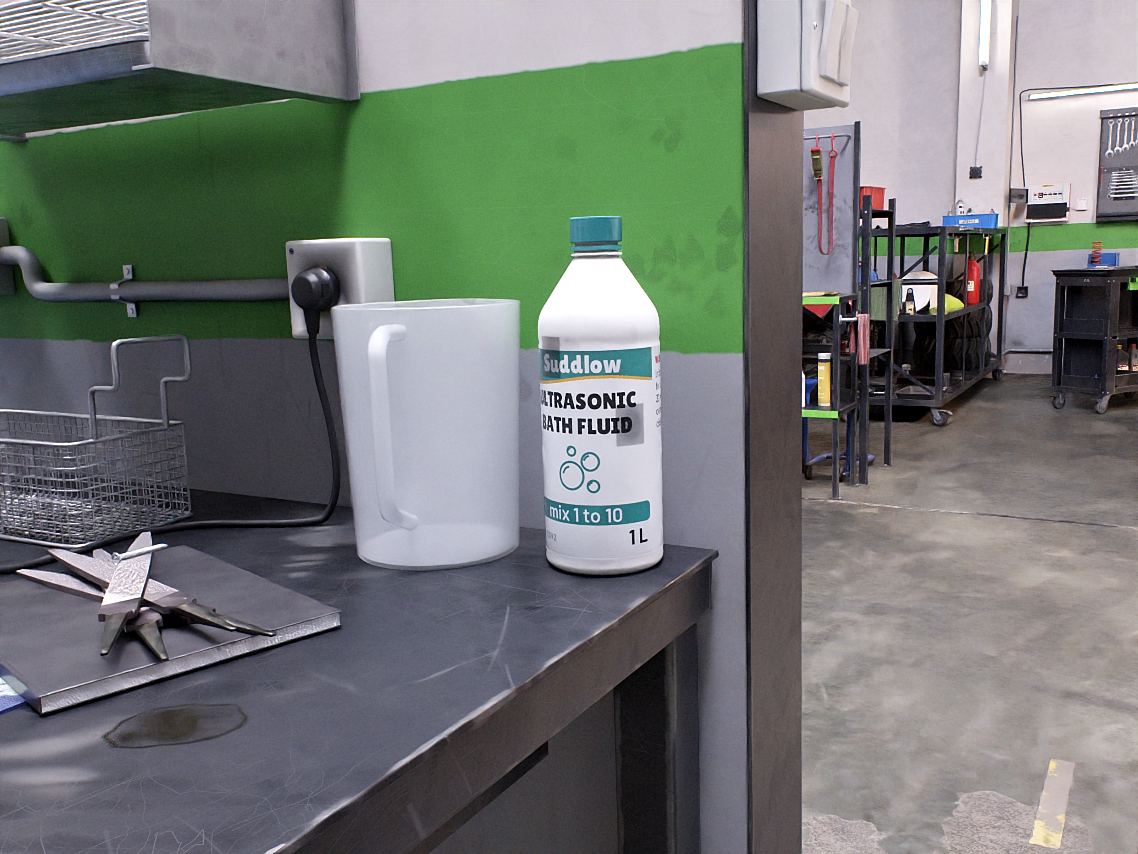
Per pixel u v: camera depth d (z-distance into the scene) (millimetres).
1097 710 2504
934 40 8970
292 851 408
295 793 444
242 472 1035
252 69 803
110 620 578
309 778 456
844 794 2148
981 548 3856
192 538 870
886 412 5333
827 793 2153
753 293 754
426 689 546
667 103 758
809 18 710
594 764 878
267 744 490
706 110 744
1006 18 8302
